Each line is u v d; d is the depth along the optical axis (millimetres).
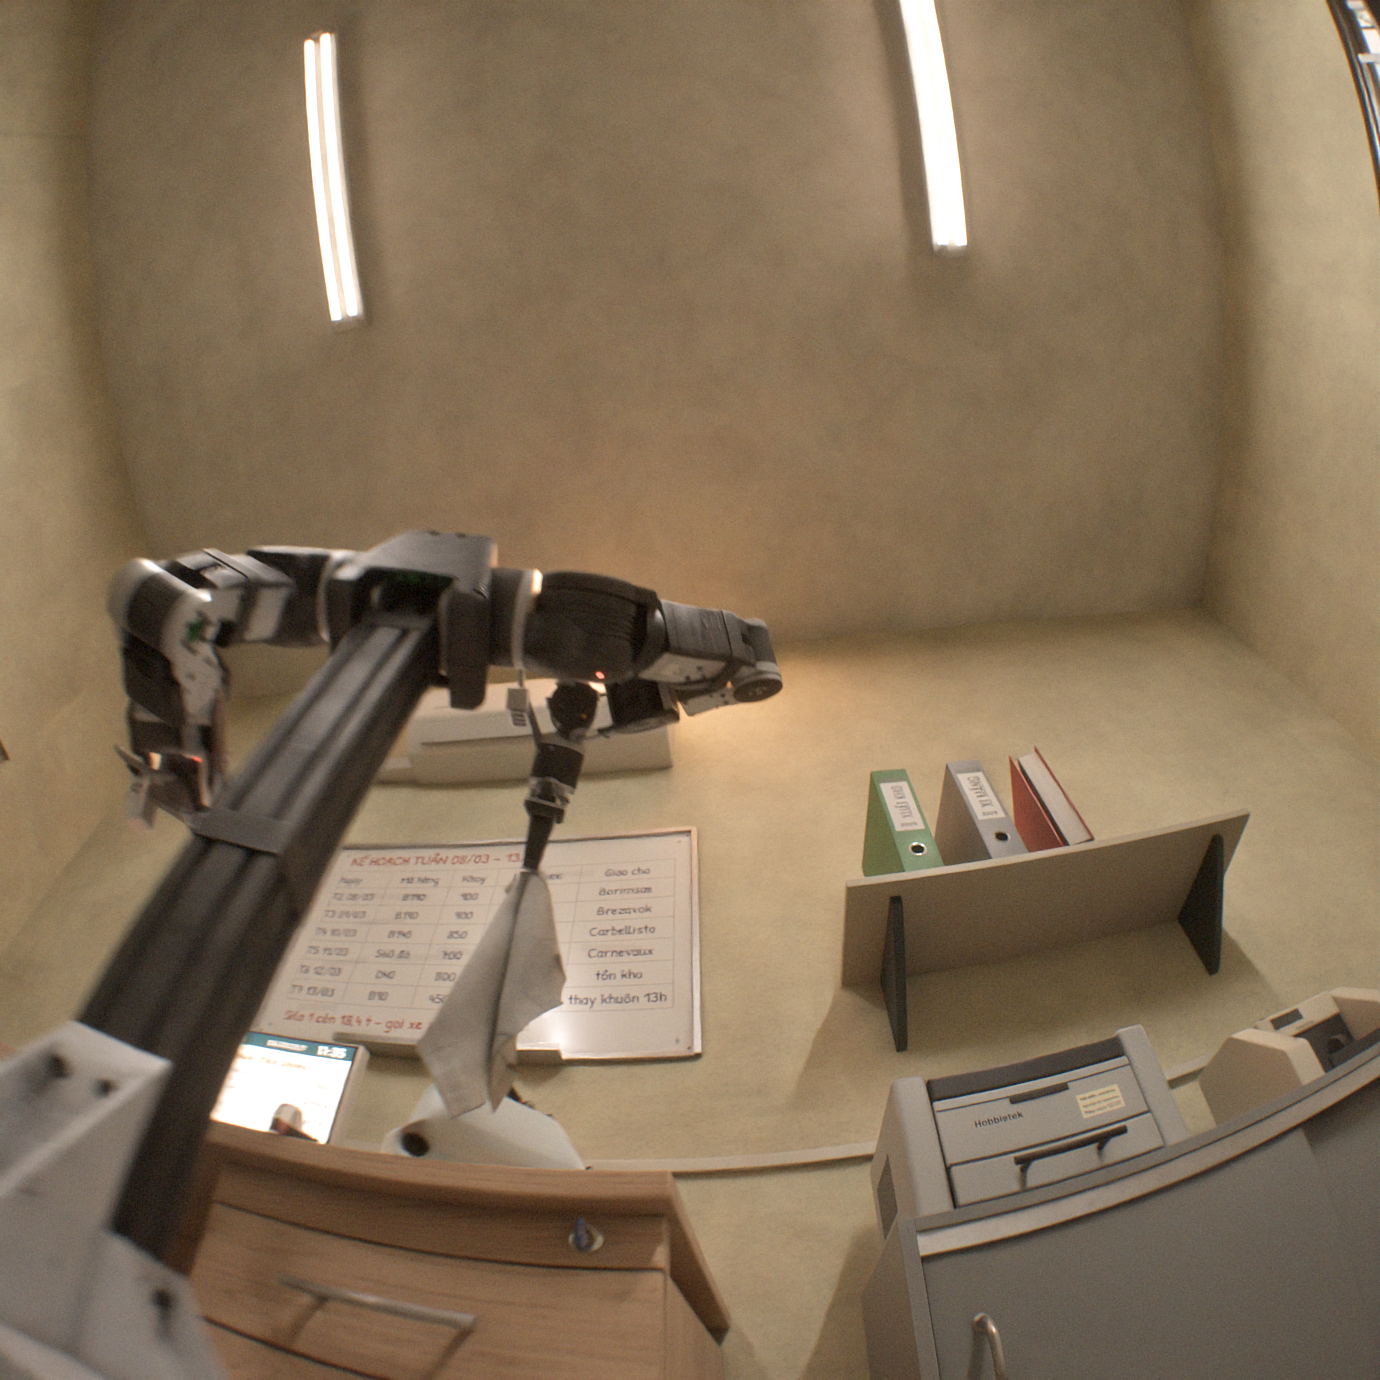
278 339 2121
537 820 794
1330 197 1216
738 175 1923
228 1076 268
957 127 1797
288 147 1755
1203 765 1775
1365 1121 484
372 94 1694
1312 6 710
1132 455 2357
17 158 1181
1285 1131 519
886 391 2283
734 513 2502
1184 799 1670
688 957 1483
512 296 2113
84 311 1876
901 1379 476
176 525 2444
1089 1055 743
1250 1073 732
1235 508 2292
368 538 2517
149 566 451
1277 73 1115
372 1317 355
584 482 2440
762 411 2324
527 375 2249
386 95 1703
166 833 1996
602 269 2079
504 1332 358
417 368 2217
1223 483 2341
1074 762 1893
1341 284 1350
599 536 2538
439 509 2473
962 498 2467
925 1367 418
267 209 1868
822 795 1923
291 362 2169
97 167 1616
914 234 2007
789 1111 1131
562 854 1816
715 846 1794
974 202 1934
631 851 1804
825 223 2001
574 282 2098
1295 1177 459
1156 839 1203
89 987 1374
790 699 2374
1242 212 1697
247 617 540
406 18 1544
